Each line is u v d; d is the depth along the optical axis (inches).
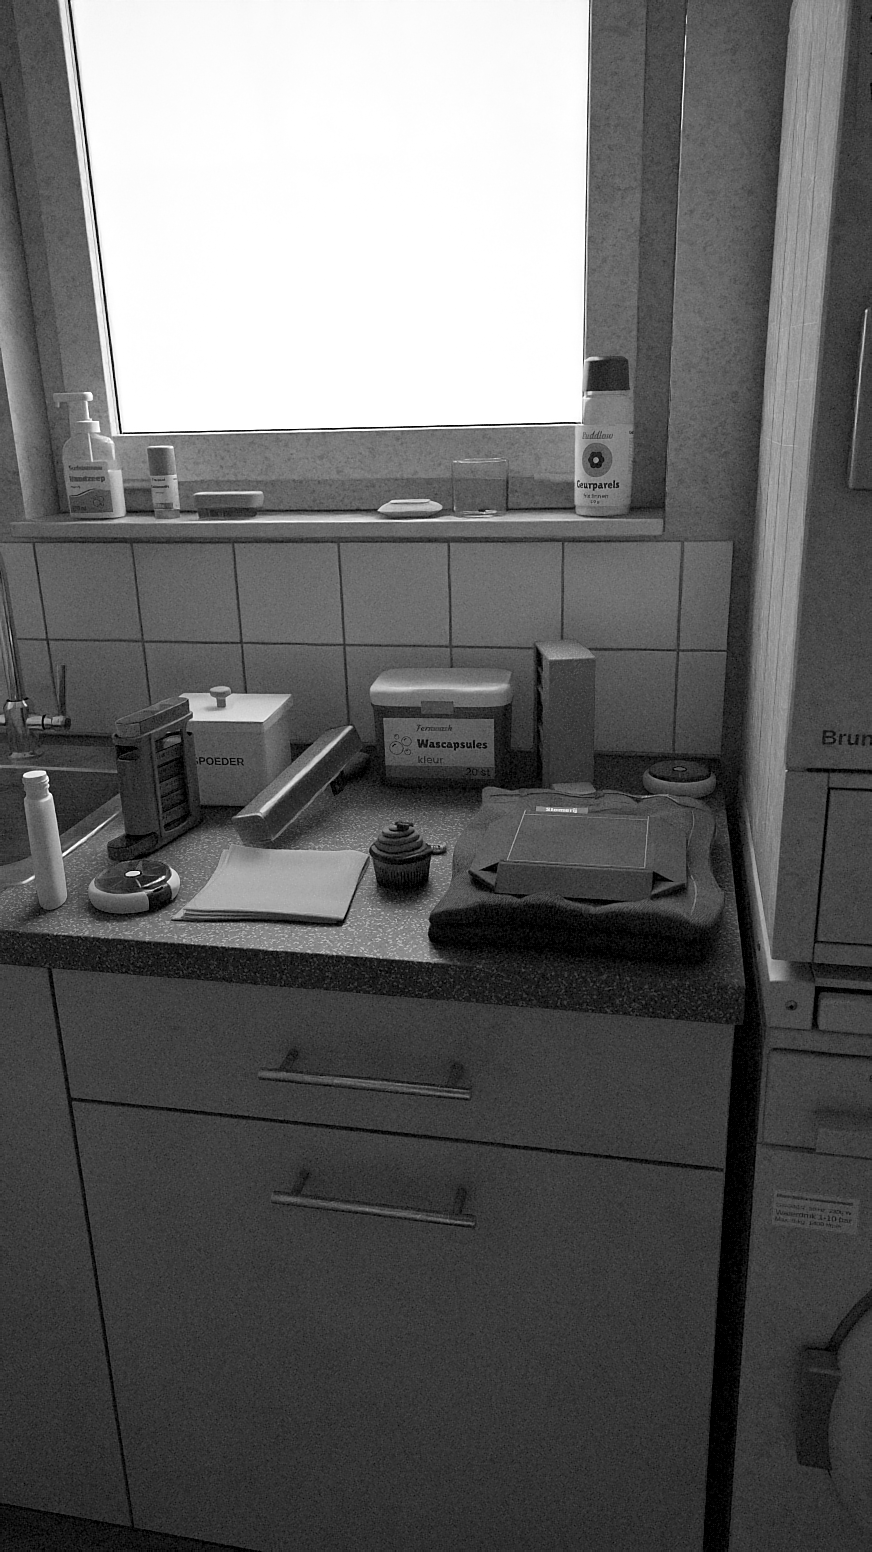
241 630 62.33
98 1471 51.94
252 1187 44.68
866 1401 39.87
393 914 42.35
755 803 45.88
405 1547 49.37
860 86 28.94
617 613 57.54
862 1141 37.33
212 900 43.29
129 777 47.29
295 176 57.94
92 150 59.62
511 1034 39.95
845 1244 40.10
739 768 59.16
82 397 59.91
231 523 58.58
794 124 41.91
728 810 60.03
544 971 37.91
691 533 55.83
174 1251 46.64
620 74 52.57
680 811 46.15
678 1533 45.83
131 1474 51.54
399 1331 45.50
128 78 58.12
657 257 55.39
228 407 62.51
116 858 47.15
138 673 64.32
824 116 32.51
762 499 48.97
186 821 50.67
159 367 62.59
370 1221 44.00
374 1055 41.46
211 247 59.94
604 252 55.09
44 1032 44.33
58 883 43.55
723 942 39.48
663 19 52.21
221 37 56.59
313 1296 45.86
